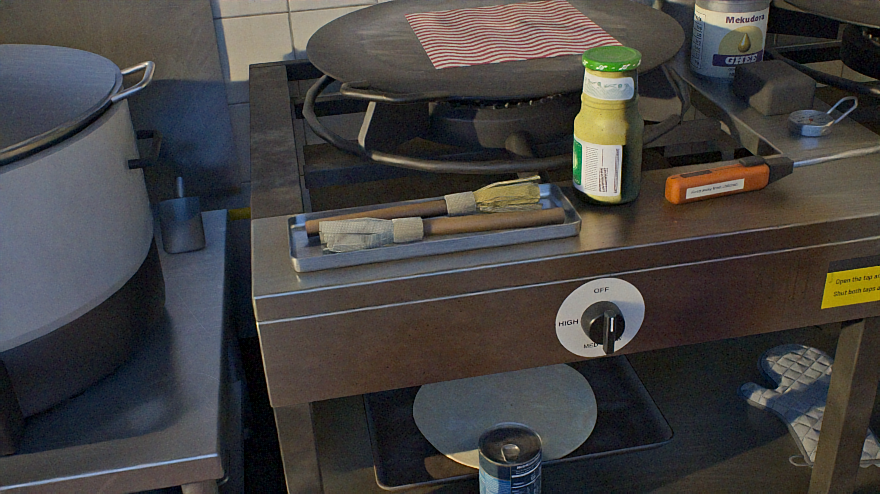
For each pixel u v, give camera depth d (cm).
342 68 117.1
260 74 147.4
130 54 155.2
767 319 100.8
